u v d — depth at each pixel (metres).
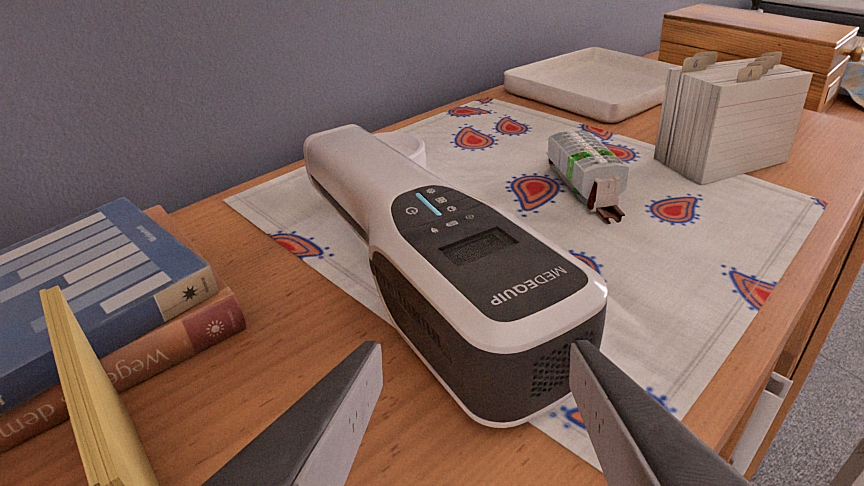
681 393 0.225
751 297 0.274
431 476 0.201
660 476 0.078
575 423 0.216
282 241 0.343
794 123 0.391
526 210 0.361
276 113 0.441
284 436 0.094
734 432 0.575
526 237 0.229
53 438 0.218
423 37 0.519
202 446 0.215
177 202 0.408
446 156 0.438
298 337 0.269
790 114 0.383
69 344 0.162
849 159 0.413
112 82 0.341
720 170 0.380
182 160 0.398
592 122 0.491
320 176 0.320
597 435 0.115
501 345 0.182
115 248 0.271
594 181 0.342
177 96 0.377
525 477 0.198
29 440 0.217
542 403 0.206
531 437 0.213
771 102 0.367
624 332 0.259
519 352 0.184
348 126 0.346
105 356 0.228
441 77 0.557
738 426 0.568
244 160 0.436
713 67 0.380
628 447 0.091
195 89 0.384
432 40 0.528
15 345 0.209
